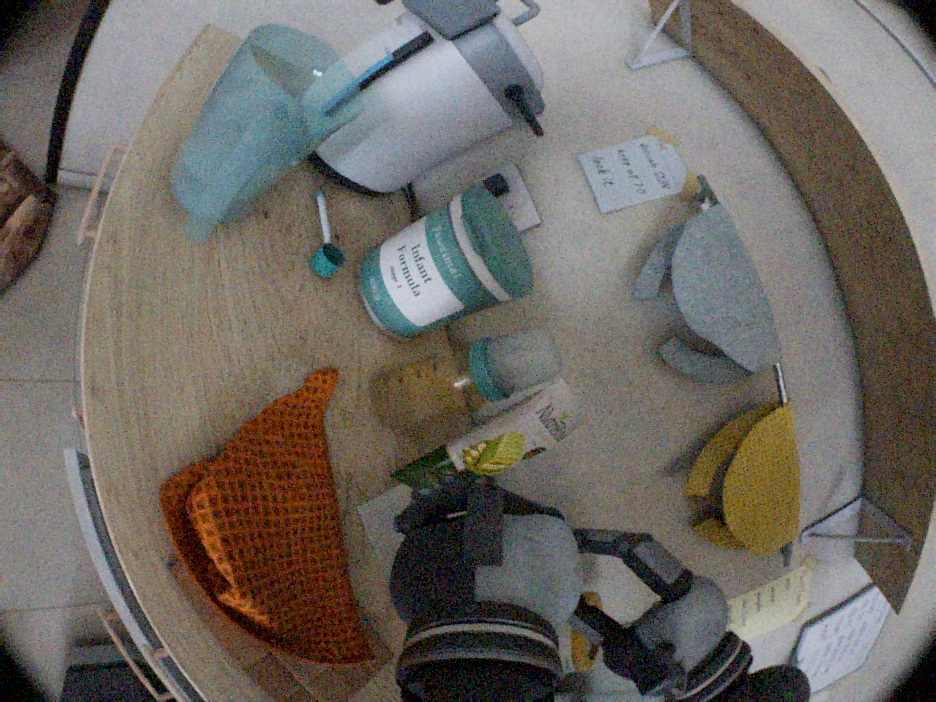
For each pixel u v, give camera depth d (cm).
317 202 34.9
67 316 41.8
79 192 43.1
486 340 30.1
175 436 15.4
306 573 18.4
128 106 36.1
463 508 17.9
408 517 15.4
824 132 15.1
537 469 45.7
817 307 26.9
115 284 13.3
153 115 15.3
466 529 10.9
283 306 27.4
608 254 42.2
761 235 31.3
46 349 33.5
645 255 39.8
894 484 10.9
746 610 26.0
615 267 41.7
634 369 40.2
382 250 36.2
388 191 44.9
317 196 34.1
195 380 18.1
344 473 27.2
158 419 14.6
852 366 23.1
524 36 47.9
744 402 32.6
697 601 11.7
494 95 30.2
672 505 36.2
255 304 24.7
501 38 23.5
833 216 21.0
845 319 24.0
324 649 15.2
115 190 12.9
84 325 10.6
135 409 13.2
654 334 39.1
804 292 28.1
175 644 7.5
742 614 26.2
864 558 12.6
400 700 17.8
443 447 31.2
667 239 35.4
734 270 28.8
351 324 34.6
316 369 28.7
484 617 8.5
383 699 16.7
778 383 26.5
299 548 18.8
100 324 11.9
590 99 42.6
